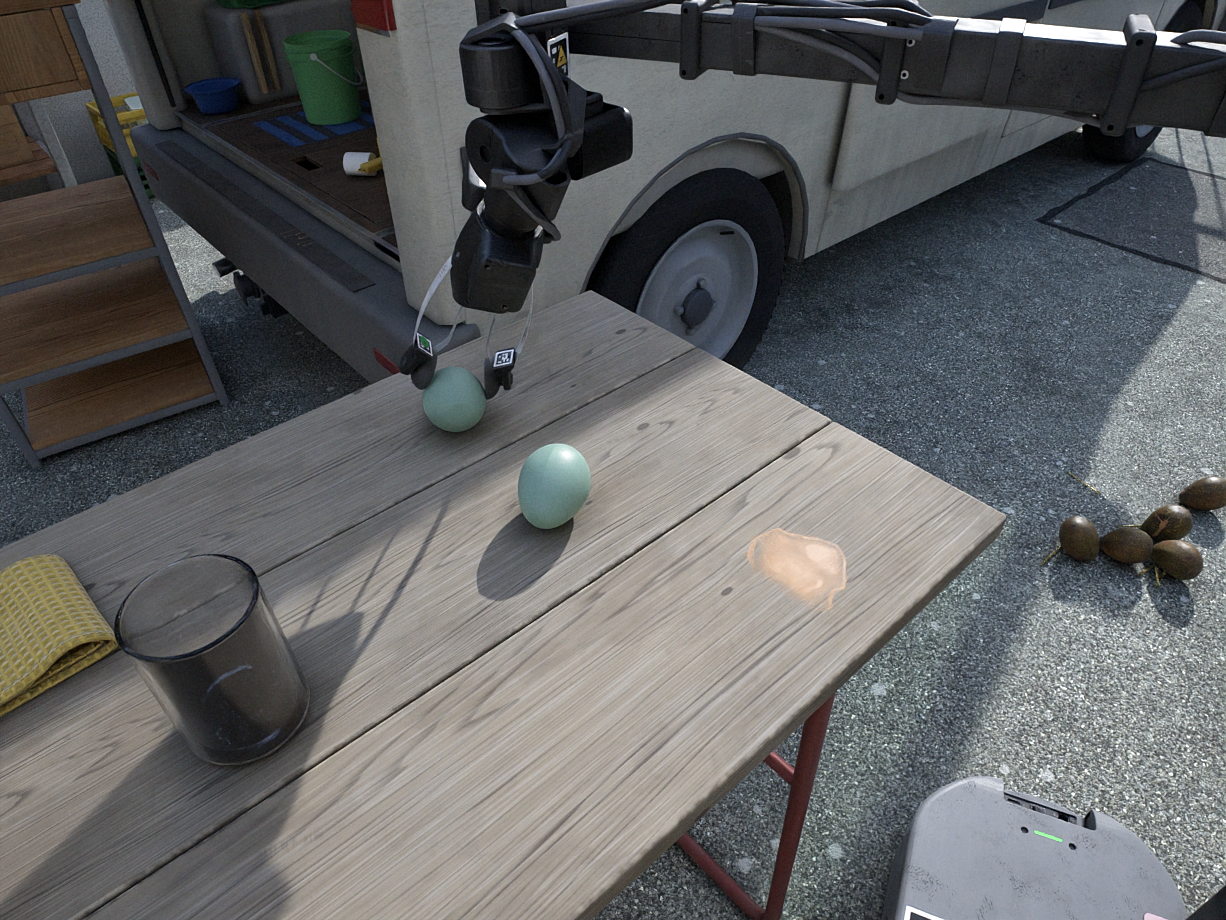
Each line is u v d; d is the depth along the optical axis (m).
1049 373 2.131
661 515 0.673
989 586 1.567
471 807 0.481
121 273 2.135
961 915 0.959
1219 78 0.413
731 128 1.558
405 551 0.647
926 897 0.976
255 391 2.136
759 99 1.569
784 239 2.009
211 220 1.991
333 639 0.580
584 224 1.431
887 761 1.289
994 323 2.335
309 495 0.701
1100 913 0.954
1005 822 1.046
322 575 0.628
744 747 0.509
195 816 0.478
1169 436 1.916
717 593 0.607
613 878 0.448
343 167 1.844
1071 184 3.157
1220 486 1.665
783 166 1.790
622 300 1.611
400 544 0.653
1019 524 1.697
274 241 1.672
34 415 1.964
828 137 1.790
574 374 0.838
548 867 0.453
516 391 0.817
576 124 0.512
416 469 0.725
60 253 1.727
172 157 2.065
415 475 0.719
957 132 2.092
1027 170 3.277
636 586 0.614
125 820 0.476
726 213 1.713
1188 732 1.311
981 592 1.556
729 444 0.744
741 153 1.670
